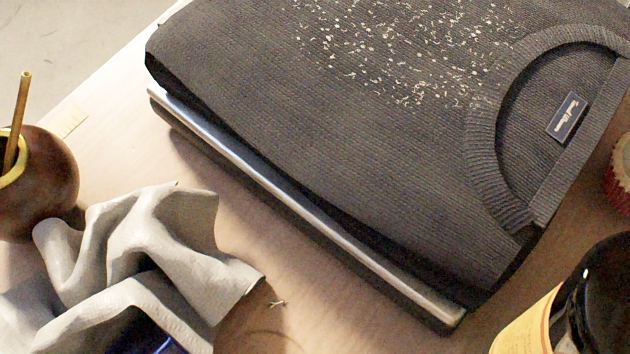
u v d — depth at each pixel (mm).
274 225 439
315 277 413
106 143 488
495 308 393
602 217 430
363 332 387
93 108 511
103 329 336
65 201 403
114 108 510
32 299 381
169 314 322
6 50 1731
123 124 499
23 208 379
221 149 431
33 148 397
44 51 1722
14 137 380
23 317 362
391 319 392
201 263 352
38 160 393
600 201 438
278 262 421
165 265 342
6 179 374
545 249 417
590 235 422
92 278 356
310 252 425
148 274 362
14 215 377
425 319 365
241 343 384
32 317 365
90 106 512
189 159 476
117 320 339
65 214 409
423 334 384
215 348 382
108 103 513
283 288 408
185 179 465
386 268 370
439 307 353
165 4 1825
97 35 1755
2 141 435
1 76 1667
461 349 376
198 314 345
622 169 412
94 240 368
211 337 347
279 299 403
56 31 1772
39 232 378
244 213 446
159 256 342
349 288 407
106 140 490
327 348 381
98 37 1750
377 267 372
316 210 397
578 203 439
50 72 1671
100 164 475
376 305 398
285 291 407
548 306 217
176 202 398
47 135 416
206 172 469
